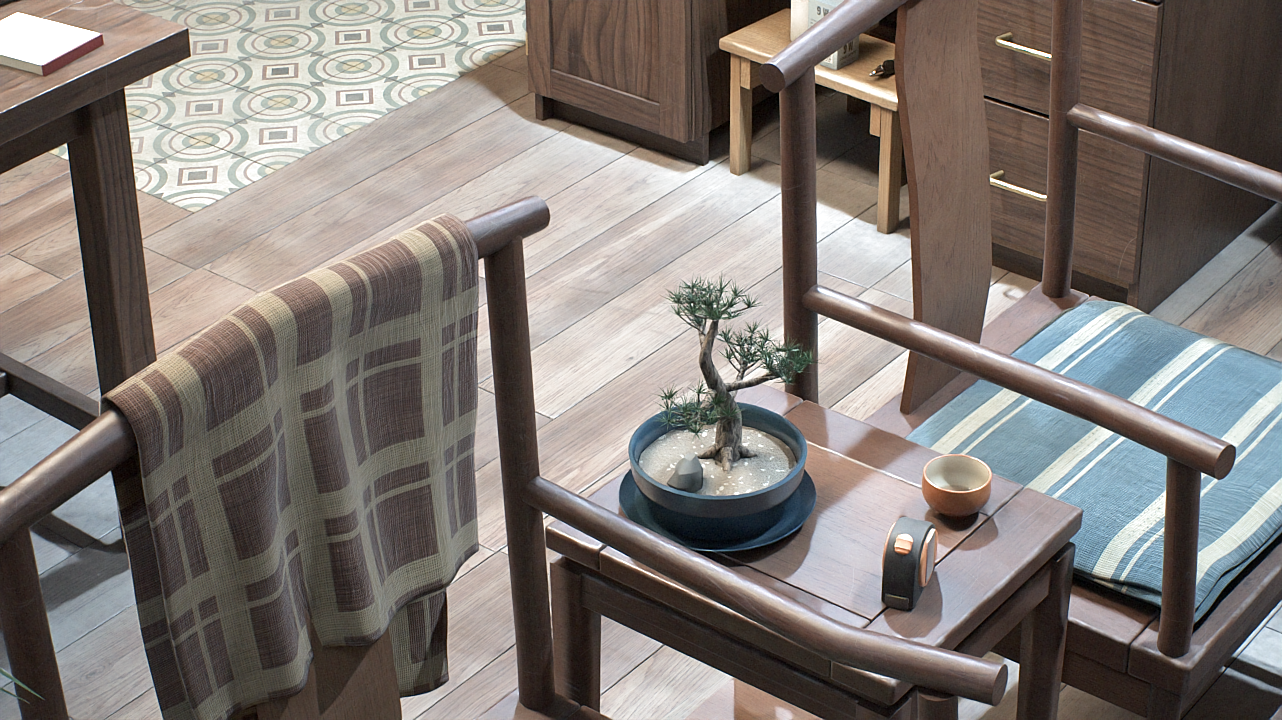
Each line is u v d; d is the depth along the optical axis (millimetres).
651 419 2366
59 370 3711
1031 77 3707
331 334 1947
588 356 3734
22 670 1786
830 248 4024
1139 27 3547
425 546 2120
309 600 2022
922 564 2199
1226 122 3855
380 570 2079
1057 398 2374
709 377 2261
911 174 2652
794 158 2453
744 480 2312
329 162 4314
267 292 1918
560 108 4449
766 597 2080
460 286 2055
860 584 2249
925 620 2200
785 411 2507
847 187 4212
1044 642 2403
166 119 4478
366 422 2032
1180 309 3844
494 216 2098
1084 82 3649
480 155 4331
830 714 2198
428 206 4165
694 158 4290
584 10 4252
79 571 3259
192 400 1836
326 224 4112
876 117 3977
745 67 4137
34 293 3919
